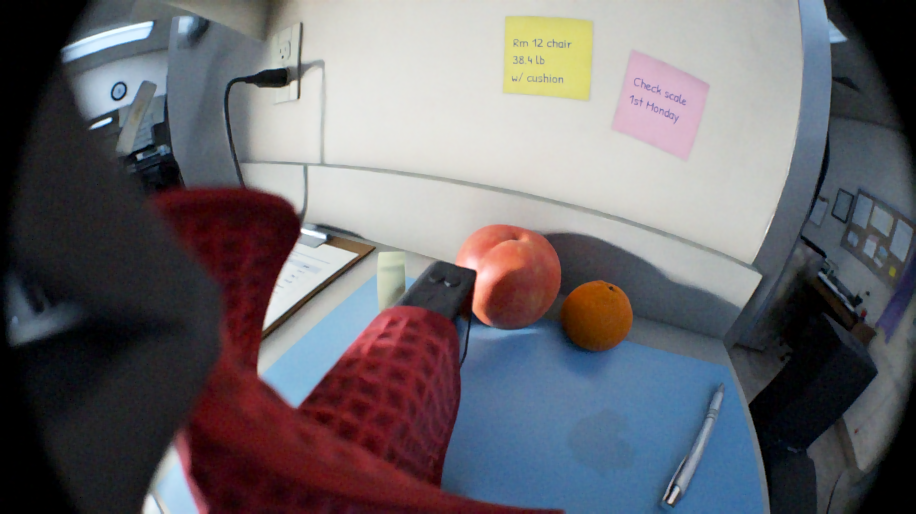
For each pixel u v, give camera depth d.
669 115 0.160
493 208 0.246
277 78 0.245
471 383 0.166
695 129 0.155
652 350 0.197
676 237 0.200
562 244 0.238
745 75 0.106
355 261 0.277
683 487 0.087
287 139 0.317
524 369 0.179
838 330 0.247
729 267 0.178
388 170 0.281
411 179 0.262
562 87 0.185
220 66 0.290
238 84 0.297
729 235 0.180
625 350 0.197
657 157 0.183
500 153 0.235
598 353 0.194
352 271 0.265
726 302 0.192
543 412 0.150
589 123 0.193
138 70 0.902
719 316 0.202
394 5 0.184
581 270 0.243
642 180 0.198
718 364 0.178
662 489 0.096
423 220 0.281
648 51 0.140
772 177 0.133
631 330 0.222
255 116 0.318
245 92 0.301
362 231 0.321
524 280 0.167
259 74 0.221
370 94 0.246
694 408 0.142
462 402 0.153
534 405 0.154
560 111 0.197
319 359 0.166
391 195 0.280
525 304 0.173
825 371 0.252
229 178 0.426
